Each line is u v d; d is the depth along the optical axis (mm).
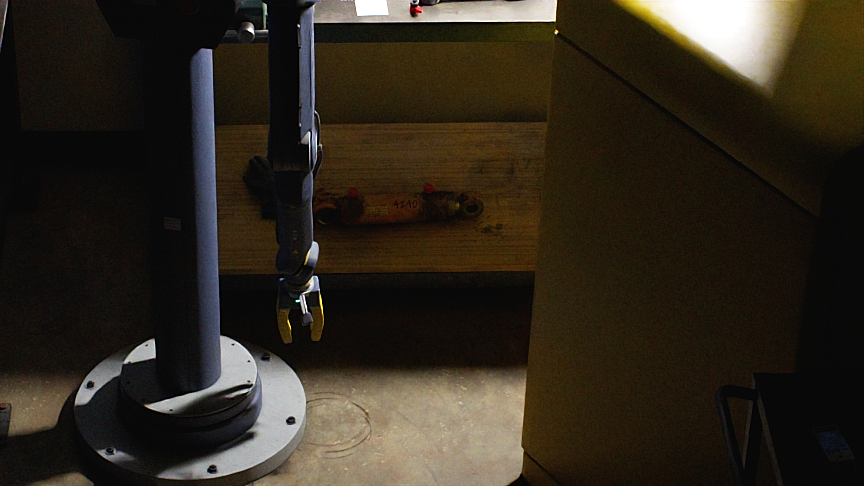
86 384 5863
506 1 5676
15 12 6438
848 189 4493
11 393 5907
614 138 4972
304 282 5534
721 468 5004
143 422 5675
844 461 4461
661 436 5153
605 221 5088
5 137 6426
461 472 5712
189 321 5587
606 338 5216
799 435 4519
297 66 5142
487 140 6513
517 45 6577
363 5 5644
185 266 5498
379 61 6583
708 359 4929
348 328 6145
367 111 6671
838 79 4659
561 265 5277
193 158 5343
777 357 4736
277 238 5466
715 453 5006
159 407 5656
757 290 4726
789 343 4691
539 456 5592
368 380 5980
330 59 6571
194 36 5139
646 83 4825
